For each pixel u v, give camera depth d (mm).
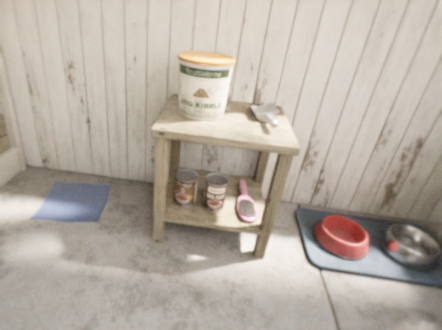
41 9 1002
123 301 791
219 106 856
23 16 1020
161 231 960
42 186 1205
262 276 902
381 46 926
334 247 994
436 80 953
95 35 1020
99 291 811
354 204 1208
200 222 922
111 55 1045
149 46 1015
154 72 1055
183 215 943
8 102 1141
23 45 1068
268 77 1014
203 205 984
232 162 1187
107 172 1288
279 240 1045
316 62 972
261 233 912
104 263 895
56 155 1279
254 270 919
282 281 892
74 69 1087
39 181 1233
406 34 903
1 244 925
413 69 946
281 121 911
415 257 966
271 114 878
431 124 1020
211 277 883
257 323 769
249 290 854
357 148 1094
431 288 915
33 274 841
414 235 1076
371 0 873
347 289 886
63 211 1081
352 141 1084
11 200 1113
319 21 922
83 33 1022
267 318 783
